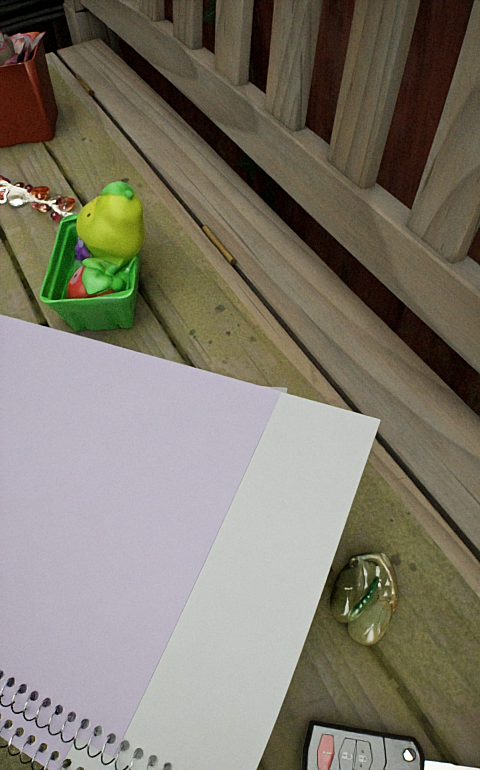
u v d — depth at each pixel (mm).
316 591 243
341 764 292
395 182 583
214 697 227
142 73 1121
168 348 491
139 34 685
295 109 474
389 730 312
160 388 314
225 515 268
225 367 475
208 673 232
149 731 222
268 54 681
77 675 238
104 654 241
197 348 489
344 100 417
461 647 335
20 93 647
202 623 243
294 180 499
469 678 324
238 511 268
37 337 350
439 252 385
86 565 264
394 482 403
